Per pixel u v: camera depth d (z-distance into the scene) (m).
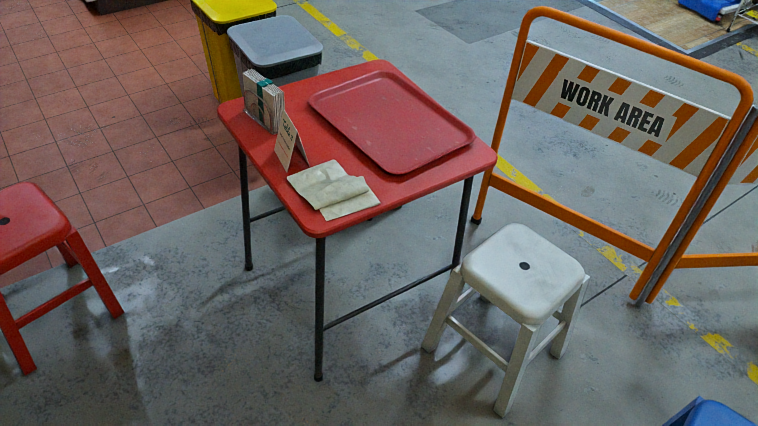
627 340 2.101
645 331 2.134
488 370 1.980
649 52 1.667
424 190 1.525
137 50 3.260
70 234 1.737
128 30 3.410
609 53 3.593
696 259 2.035
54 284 2.106
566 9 3.988
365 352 1.999
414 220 2.459
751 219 2.605
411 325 2.089
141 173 2.552
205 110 2.903
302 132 1.659
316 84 1.835
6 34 3.304
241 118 1.687
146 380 1.869
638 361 2.041
